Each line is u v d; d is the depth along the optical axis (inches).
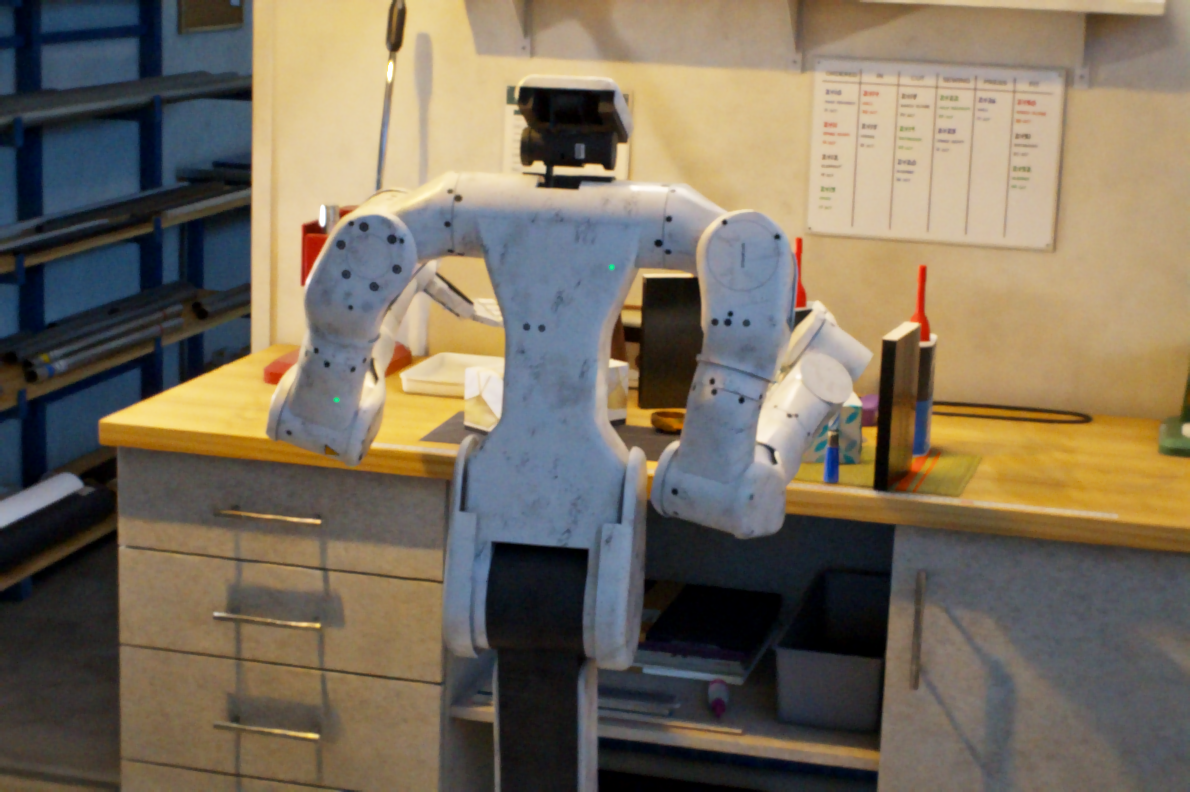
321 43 153.65
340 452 112.51
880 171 145.38
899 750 125.85
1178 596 120.25
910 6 143.10
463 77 151.53
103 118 235.85
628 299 151.48
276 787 136.38
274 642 134.58
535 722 108.75
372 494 131.14
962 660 123.96
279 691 135.10
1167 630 120.74
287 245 157.05
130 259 266.97
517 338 105.47
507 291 105.37
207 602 135.23
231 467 133.14
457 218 105.54
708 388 103.37
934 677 124.54
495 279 105.44
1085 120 141.64
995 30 142.03
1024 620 122.65
